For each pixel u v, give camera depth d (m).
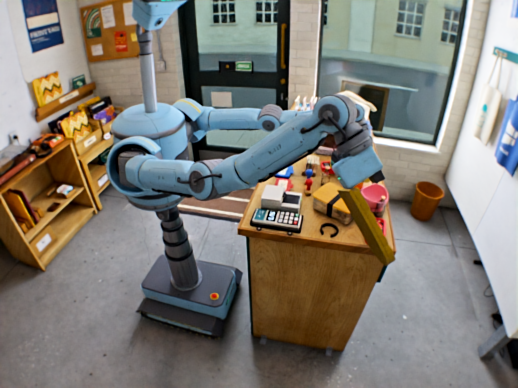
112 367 1.454
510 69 1.390
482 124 1.693
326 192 1.198
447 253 2.152
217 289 1.674
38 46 2.004
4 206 1.605
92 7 2.264
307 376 1.451
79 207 2.573
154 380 1.416
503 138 1.413
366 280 1.155
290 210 1.177
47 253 2.065
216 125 1.300
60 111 2.460
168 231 1.421
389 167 2.592
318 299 1.302
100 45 2.496
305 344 1.593
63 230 2.300
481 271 1.962
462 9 1.702
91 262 2.127
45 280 1.943
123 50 2.490
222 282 1.717
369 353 1.538
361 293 1.211
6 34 1.651
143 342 1.609
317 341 1.543
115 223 2.519
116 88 2.777
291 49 2.200
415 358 1.474
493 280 1.458
